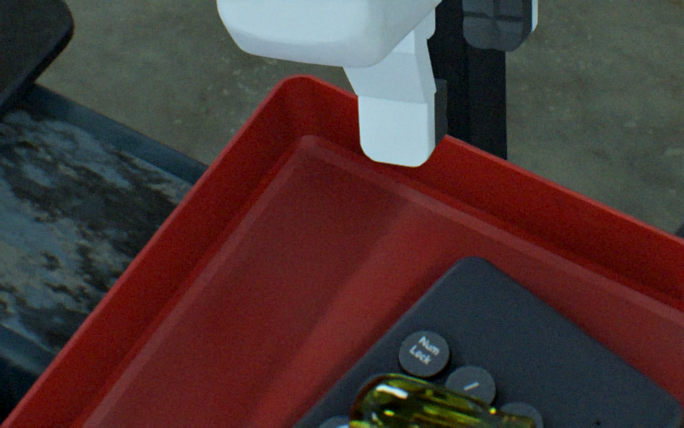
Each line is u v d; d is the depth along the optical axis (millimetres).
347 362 559
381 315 570
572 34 1934
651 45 1918
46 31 648
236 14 360
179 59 1937
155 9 1988
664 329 562
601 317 566
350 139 604
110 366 552
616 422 522
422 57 406
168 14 1982
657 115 1853
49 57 645
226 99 1896
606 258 568
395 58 404
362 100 422
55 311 579
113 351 550
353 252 587
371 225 594
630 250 557
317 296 576
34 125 632
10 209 608
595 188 1795
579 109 1864
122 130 630
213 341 567
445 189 593
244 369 559
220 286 581
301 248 589
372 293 576
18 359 569
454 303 552
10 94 631
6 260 594
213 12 1981
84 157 621
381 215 596
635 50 1914
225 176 576
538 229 578
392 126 422
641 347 558
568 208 560
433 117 422
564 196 556
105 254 593
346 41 353
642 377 531
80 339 528
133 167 617
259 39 361
